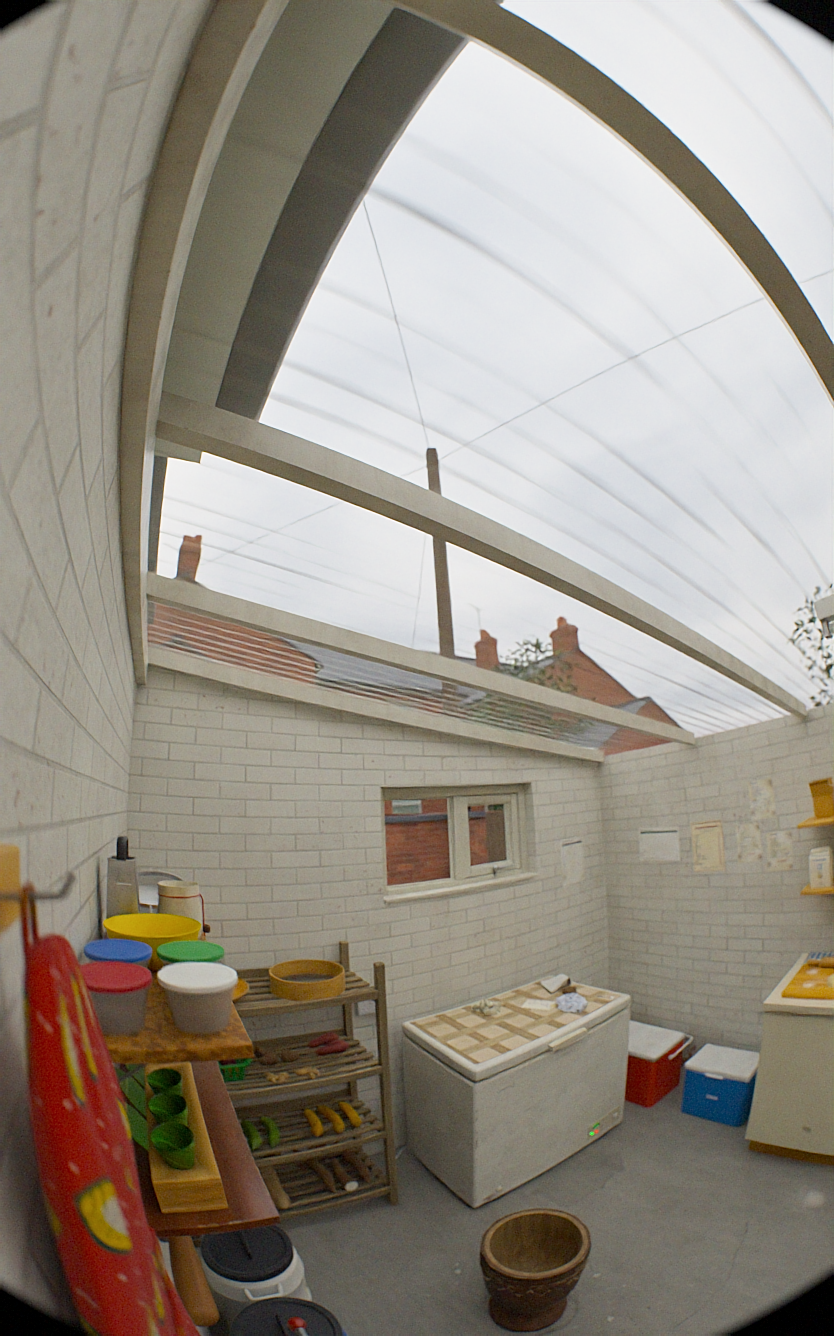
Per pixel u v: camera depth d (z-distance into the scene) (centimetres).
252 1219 32.8
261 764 198.0
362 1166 130.6
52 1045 16.2
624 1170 117.1
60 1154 11.6
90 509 49.7
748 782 206.6
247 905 175.6
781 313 35.9
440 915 216.3
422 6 13.5
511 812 266.5
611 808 286.4
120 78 9.6
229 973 52.6
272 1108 142.6
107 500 59.1
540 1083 142.3
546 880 254.4
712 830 220.1
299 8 16.5
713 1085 141.5
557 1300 44.9
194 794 179.8
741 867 199.4
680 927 222.1
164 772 176.2
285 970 166.0
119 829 129.6
